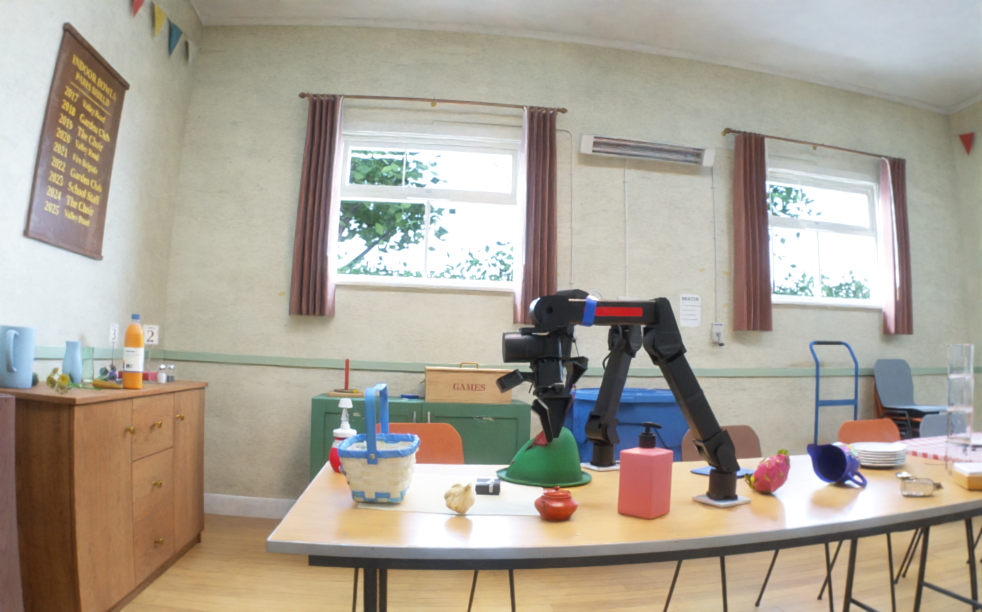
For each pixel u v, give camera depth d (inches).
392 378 140.58
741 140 148.98
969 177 161.07
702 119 156.03
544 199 143.42
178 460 98.50
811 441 151.07
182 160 139.61
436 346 142.42
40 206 80.12
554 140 143.37
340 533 37.21
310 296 134.77
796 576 97.86
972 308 160.19
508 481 56.43
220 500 132.59
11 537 50.04
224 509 132.48
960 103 161.20
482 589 97.67
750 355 151.14
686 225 152.38
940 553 99.71
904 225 155.60
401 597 92.48
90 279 99.01
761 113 158.56
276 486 135.09
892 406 144.70
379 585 59.10
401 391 140.53
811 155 159.29
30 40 72.42
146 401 85.46
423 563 37.13
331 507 43.72
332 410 121.58
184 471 101.28
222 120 141.64
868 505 42.60
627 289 148.34
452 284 145.59
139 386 83.46
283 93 143.99
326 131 140.50
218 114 141.66
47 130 79.77
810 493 48.53
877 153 162.58
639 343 66.60
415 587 97.35
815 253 159.01
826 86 162.56
